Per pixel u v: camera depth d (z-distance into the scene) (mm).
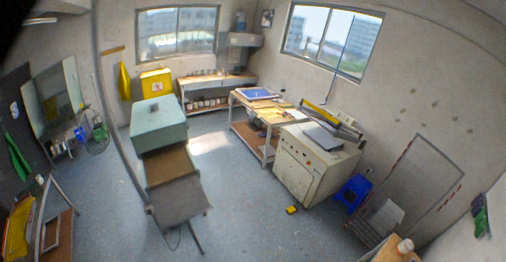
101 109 2263
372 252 1649
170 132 1322
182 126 1366
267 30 2946
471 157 1256
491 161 1057
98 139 2300
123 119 2783
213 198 2202
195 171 1339
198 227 1877
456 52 973
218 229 1925
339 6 1746
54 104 1246
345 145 2162
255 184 2521
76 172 1768
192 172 1324
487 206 1016
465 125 1219
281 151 2277
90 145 2254
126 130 2779
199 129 3205
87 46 1253
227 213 2099
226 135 3219
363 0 1418
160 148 1425
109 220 1550
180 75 3088
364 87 2050
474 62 859
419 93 1527
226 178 2485
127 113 2777
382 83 1836
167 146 1463
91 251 1202
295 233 2103
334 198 2605
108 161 2142
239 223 2042
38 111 915
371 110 2106
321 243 2070
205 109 3499
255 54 3533
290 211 2254
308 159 1955
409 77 1540
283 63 3004
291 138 2062
